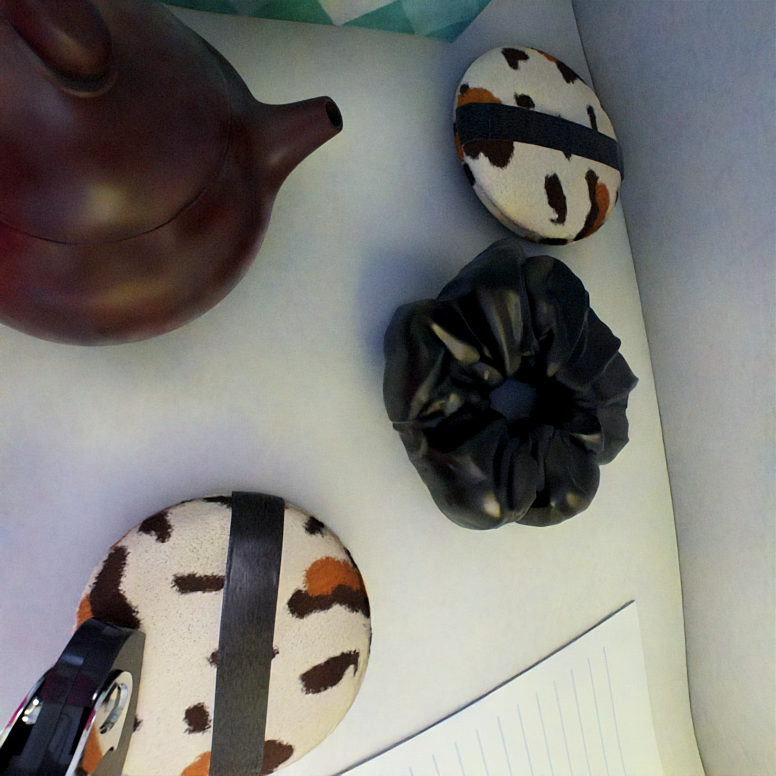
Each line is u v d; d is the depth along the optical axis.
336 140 0.187
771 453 0.208
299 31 0.182
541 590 0.216
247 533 0.143
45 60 0.082
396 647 0.185
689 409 0.242
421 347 0.159
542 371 0.190
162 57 0.097
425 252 0.201
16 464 0.136
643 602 0.244
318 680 0.147
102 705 0.104
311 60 0.184
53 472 0.141
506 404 0.214
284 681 0.143
